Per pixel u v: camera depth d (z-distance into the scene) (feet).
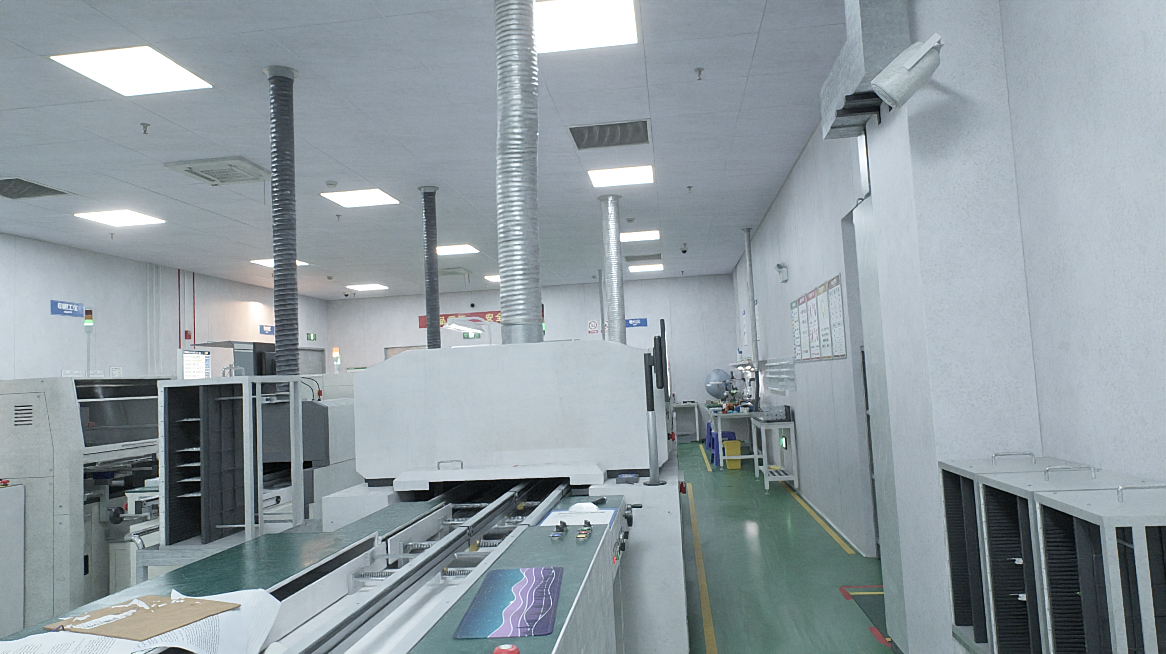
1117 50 6.699
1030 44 8.241
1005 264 8.703
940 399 8.690
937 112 8.912
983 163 8.809
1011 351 8.631
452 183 23.224
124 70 14.102
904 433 9.817
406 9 12.368
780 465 29.169
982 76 8.877
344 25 12.801
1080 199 7.439
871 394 11.606
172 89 15.081
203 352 17.597
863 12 8.753
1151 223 6.376
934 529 8.871
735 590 14.979
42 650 4.280
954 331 8.722
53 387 13.674
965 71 8.905
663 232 33.094
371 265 37.917
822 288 20.132
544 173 22.629
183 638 4.418
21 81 14.348
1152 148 6.304
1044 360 8.357
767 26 13.659
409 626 5.579
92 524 14.830
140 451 15.363
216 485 8.289
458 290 49.844
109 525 15.268
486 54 14.220
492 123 18.027
